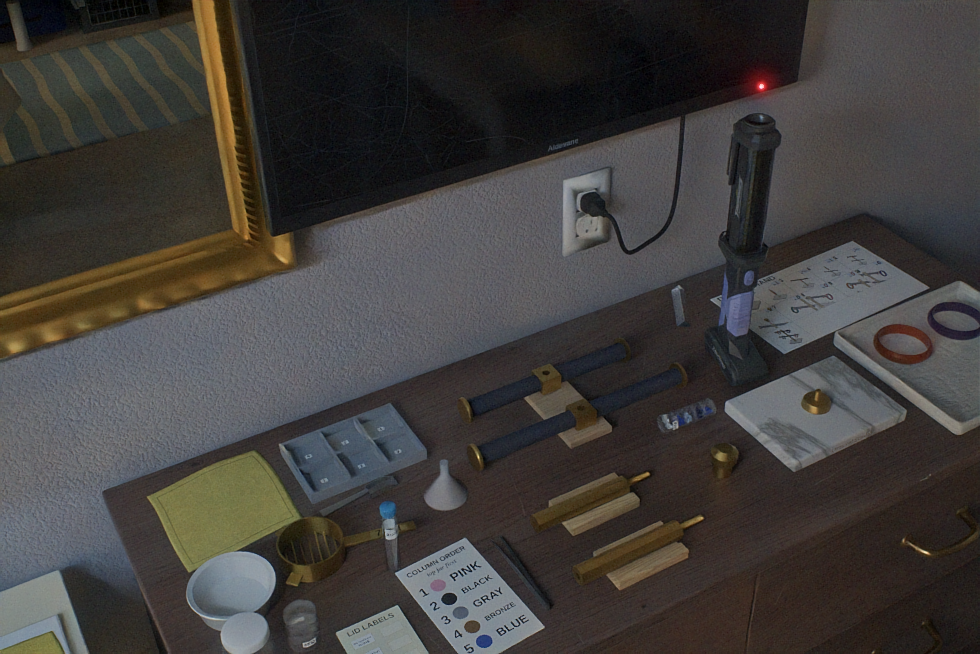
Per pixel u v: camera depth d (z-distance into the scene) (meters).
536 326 1.597
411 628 1.177
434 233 1.422
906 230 1.926
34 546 1.359
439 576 1.234
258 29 1.097
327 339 1.422
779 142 1.314
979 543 1.543
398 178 1.267
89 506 1.369
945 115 1.819
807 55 1.592
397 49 1.184
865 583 1.429
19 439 1.275
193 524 1.304
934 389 1.463
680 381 1.458
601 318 1.607
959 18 1.716
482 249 1.474
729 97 1.461
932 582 1.531
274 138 1.165
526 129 1.322
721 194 1.649
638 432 1.415
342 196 1.242
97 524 1.389
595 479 1.351
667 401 1.461
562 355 1.542
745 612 1.310
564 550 1.263
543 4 1.246
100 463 1.346
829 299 1.632
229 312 1.329
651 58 1.362
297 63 1.135
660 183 1.576
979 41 1.768
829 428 1.387
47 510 1.342
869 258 1.714
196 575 1.206
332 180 1.225
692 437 1.406
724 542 1.268
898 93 1.733
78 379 1.273
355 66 1.170
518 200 1.463
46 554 1.374
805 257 1.721
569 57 1.300
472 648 1.157
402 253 1.412
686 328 1.585
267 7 1.090
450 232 1.434
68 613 1.307
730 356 1.483
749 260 1.396
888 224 1.892
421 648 1.157
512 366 1.525
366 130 1.215
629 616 1.188
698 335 1.571
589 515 1.288
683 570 1.236
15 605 1.318
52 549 1.374
